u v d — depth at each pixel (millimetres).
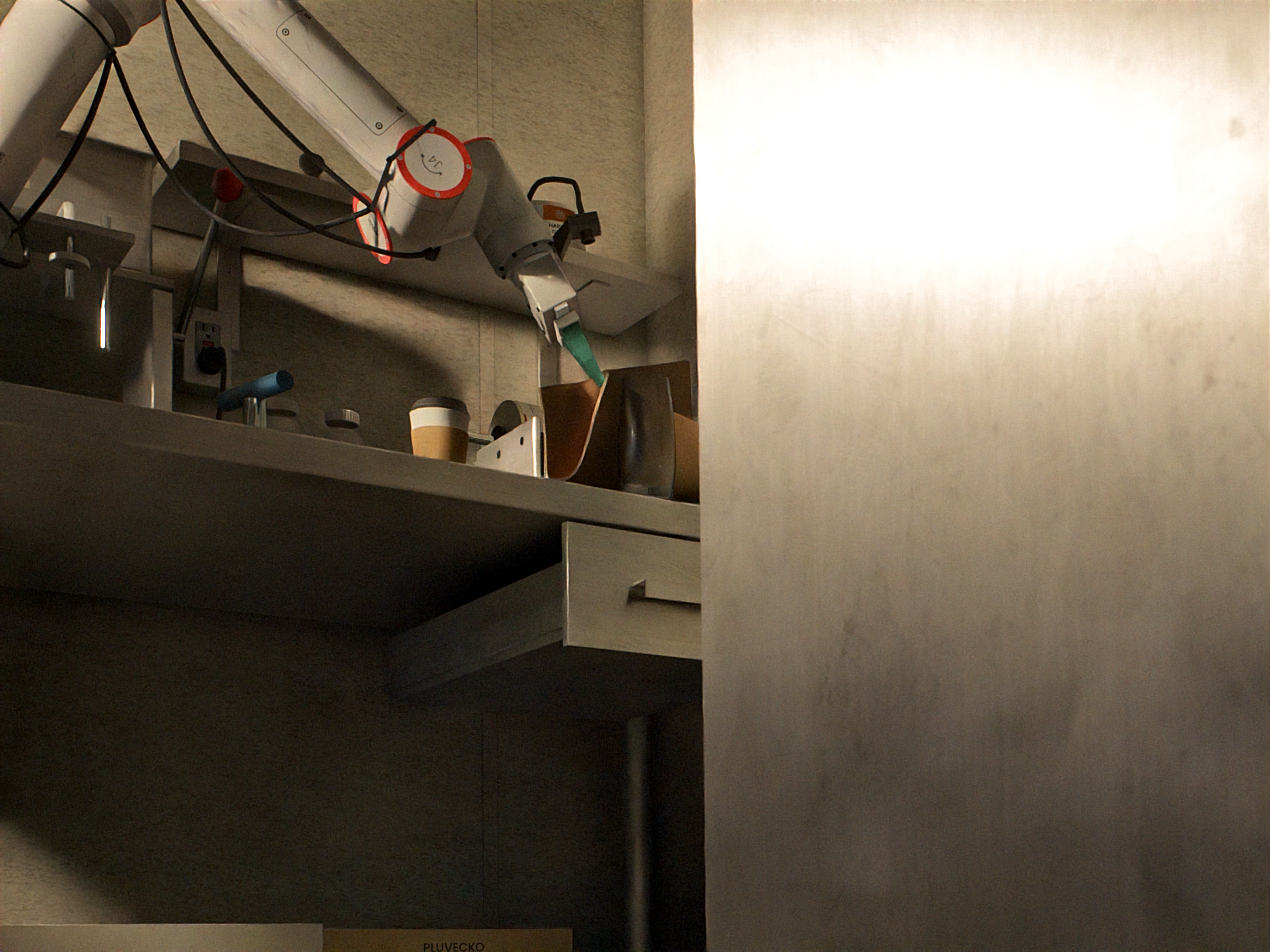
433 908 2462
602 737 2654
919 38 854
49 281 1924
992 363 804
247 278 2345
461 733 2505
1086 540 751
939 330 837
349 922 2383
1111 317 741
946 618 828
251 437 1624
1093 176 751
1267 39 673
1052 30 775
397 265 2416
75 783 2169
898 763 857
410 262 2407
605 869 2644
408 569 2060
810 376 926
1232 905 680
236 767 2297
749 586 972
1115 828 733
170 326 2020
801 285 935
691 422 2021
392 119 1757
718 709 997
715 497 1004
